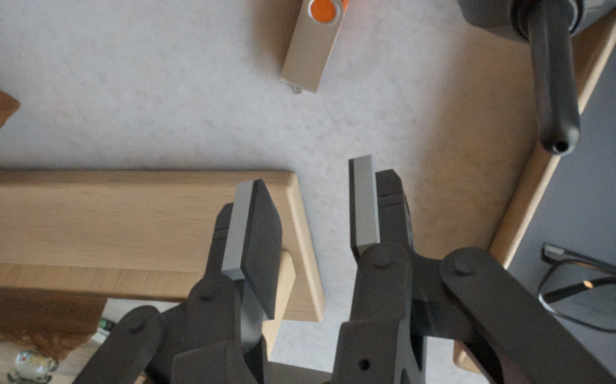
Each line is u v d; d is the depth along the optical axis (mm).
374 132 311
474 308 126
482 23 179
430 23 269
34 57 328
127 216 365
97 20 305
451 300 135
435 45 275
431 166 317
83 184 358
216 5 285
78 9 303
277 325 332
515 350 117
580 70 245
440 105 293
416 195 331
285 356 454
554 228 315
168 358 152
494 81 279
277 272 181
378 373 116
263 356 159
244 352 159
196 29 296
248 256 160
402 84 291
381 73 289
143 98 329
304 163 334
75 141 361
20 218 389
